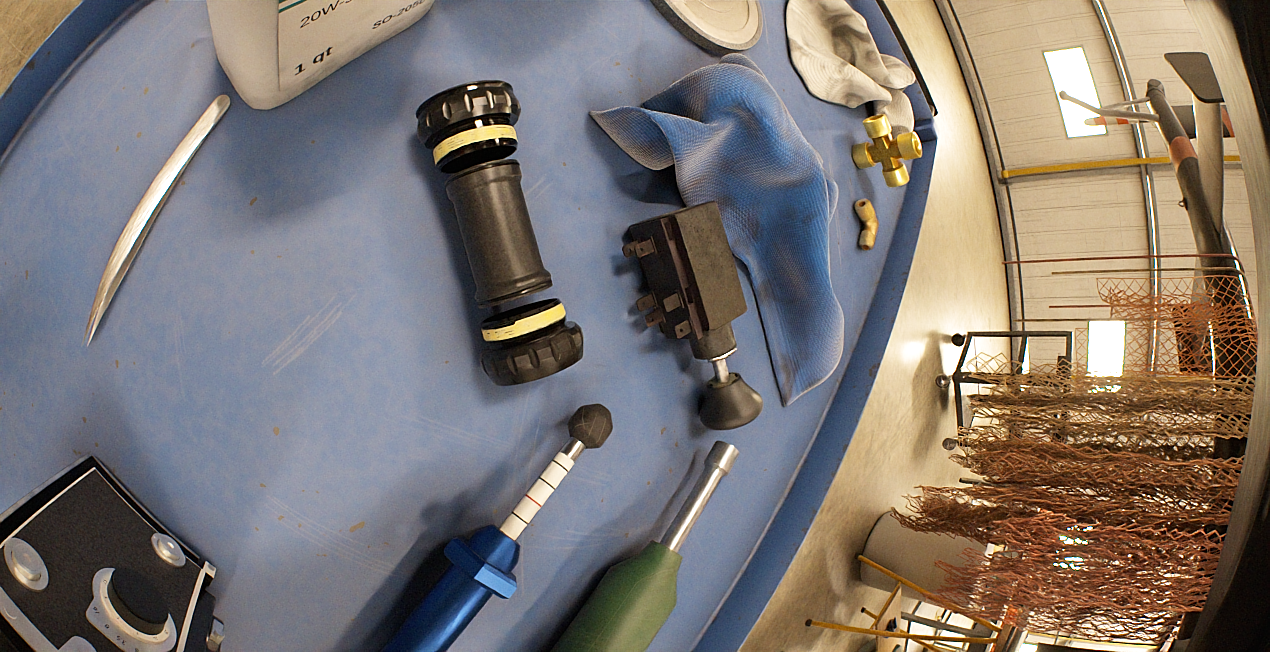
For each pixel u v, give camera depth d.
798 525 0.312
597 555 0.243
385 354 0.183
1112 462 0.742
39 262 0.077
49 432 0.079
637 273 0.259
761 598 0.286
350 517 0.170
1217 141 0.476
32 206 0.070
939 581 1.819
